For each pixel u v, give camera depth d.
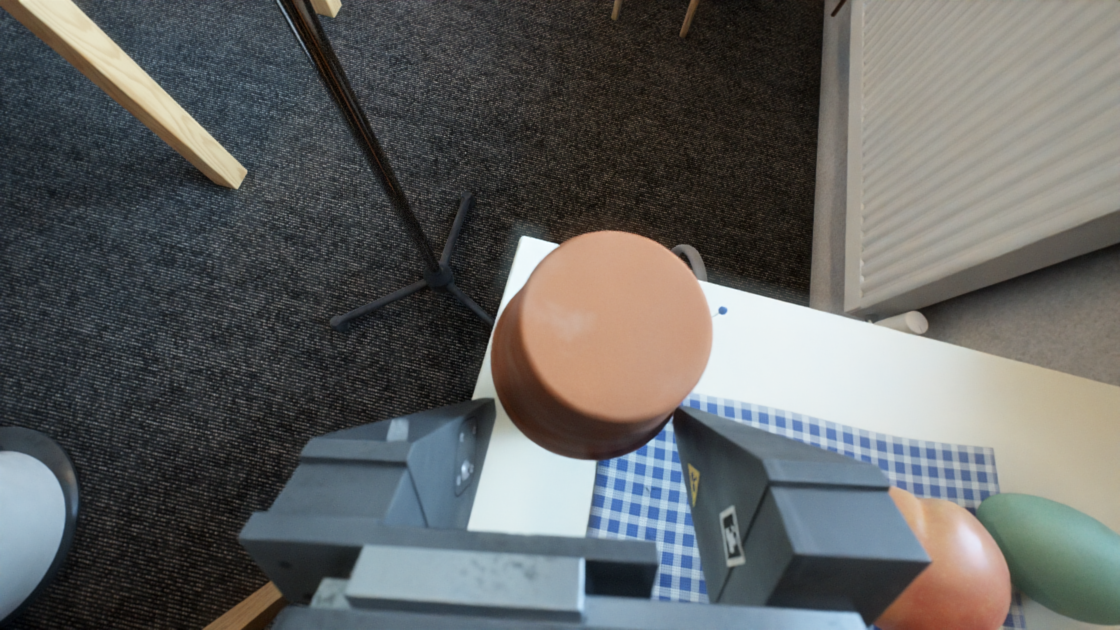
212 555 0.866
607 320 0.132
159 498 0.889
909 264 0.718
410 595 0.070
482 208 1.158
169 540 0.868
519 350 0.131
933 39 0.801
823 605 0.089
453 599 0.070
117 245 1.044
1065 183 0.518
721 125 1.314
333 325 0.987
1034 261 0.569
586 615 0.072
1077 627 0.266
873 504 0.087
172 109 0.895
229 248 1.065
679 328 0.133
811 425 0.291
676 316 0.134
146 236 1.057
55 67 1.181
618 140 1.264
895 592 0.085
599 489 0.267
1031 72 0.595
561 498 0.264
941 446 0.294
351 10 1.331
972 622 0.196
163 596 0.839
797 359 0.305
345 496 0.089
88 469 0.894
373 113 1.222
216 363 0.980
